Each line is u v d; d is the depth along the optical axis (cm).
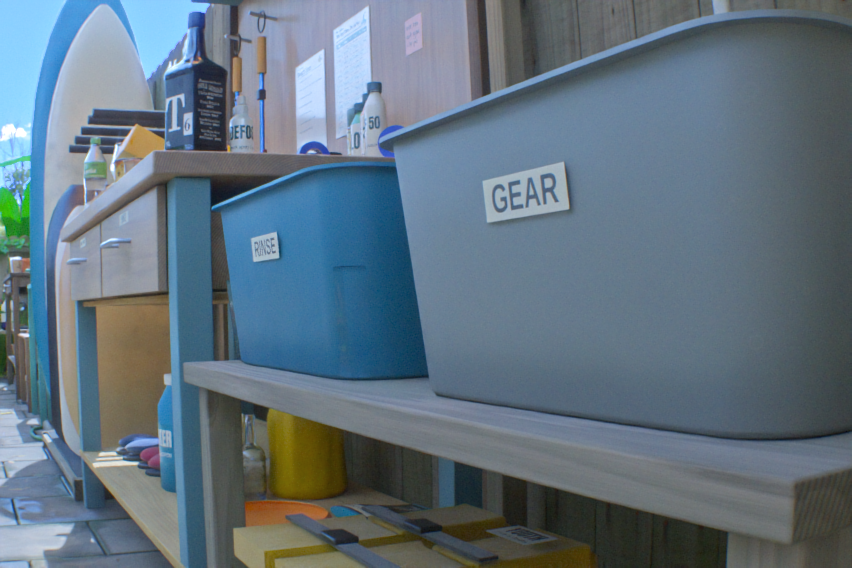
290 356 111.1
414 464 202.7
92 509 276.3
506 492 151.0
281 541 115.9
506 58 153.8
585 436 52.6
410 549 111.4
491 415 64.5
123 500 205.4
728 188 46.1
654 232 51.6
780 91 43.9
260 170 153.5
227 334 309.8
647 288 52.7
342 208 95.7
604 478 48.2
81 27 390.6
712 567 118.7
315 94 242.6
